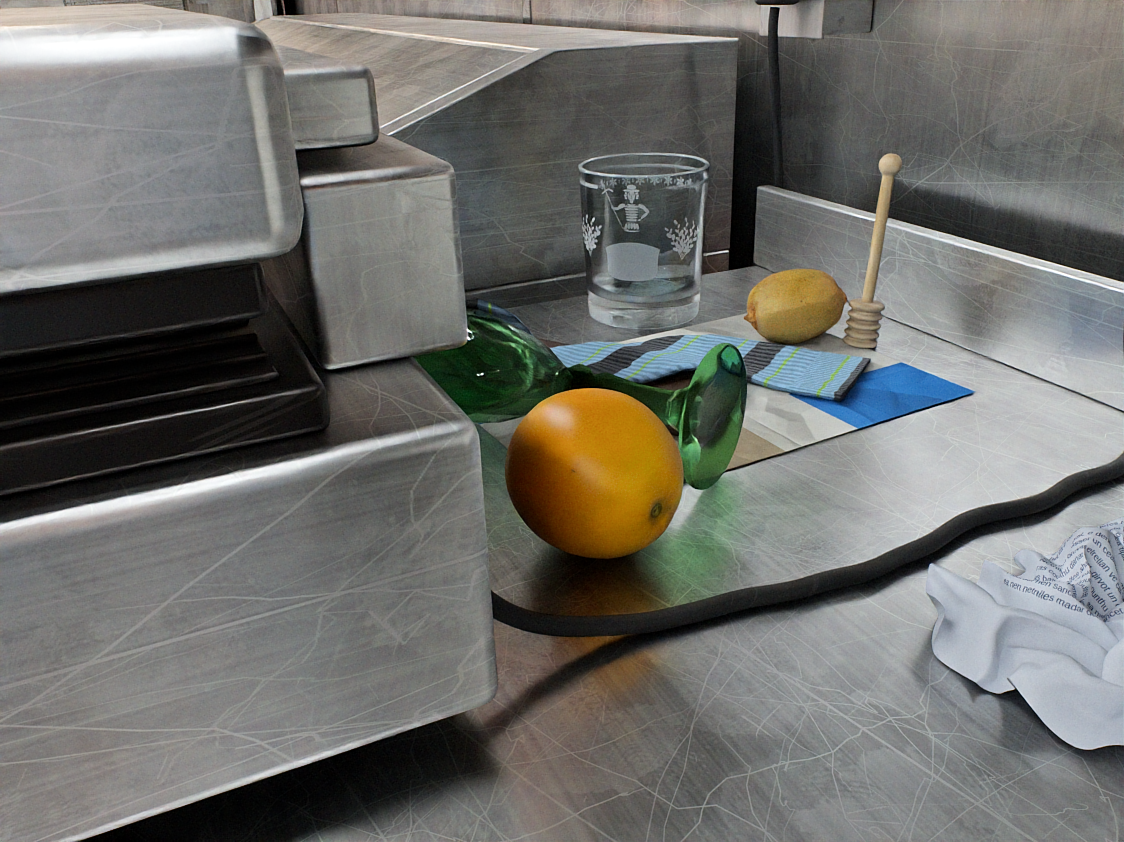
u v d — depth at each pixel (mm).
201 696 234
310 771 276
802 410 490
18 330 198
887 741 280
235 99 189
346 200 255
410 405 250
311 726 251
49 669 215
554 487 341
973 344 556
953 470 428
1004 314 532
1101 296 476
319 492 228
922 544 363
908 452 446
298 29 1332
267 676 240
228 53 187
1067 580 330
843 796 262
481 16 1297
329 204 253
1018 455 440
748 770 271
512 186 683
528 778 271
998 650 303
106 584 214
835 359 540
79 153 181
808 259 677
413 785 270
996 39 571
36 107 175
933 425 471
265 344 258
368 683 254
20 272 185
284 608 235
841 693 299
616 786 267
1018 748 276
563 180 698
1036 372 520
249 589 229
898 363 544
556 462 340
